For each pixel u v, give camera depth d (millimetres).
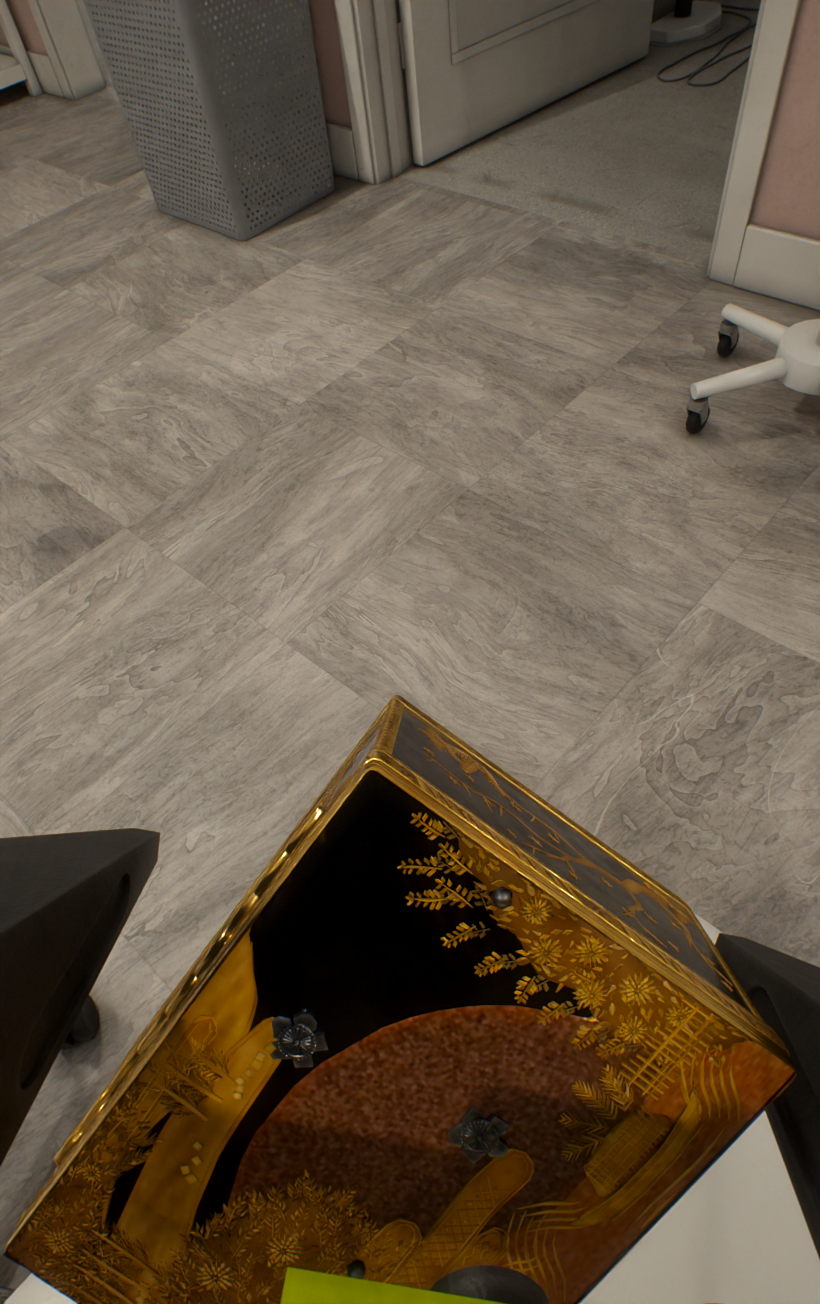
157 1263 97
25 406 1606
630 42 2313
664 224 1766
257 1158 94
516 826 103
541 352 1518
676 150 1987
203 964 96
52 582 1280
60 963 85
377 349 1589
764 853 882
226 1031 92
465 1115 91
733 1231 198
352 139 2007
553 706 1030
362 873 88
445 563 1208
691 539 1181
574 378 1456
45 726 1103
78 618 1224
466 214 1903
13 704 1134
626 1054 89
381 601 1175
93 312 1814
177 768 1037
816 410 1326
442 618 1142
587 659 1069
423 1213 94
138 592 1244
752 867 874
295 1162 94
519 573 1178
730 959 115
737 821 908
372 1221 95
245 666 1129
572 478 1292
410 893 87
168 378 1610
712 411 1355
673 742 978
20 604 1257
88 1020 827
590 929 87
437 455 1366
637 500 1244
